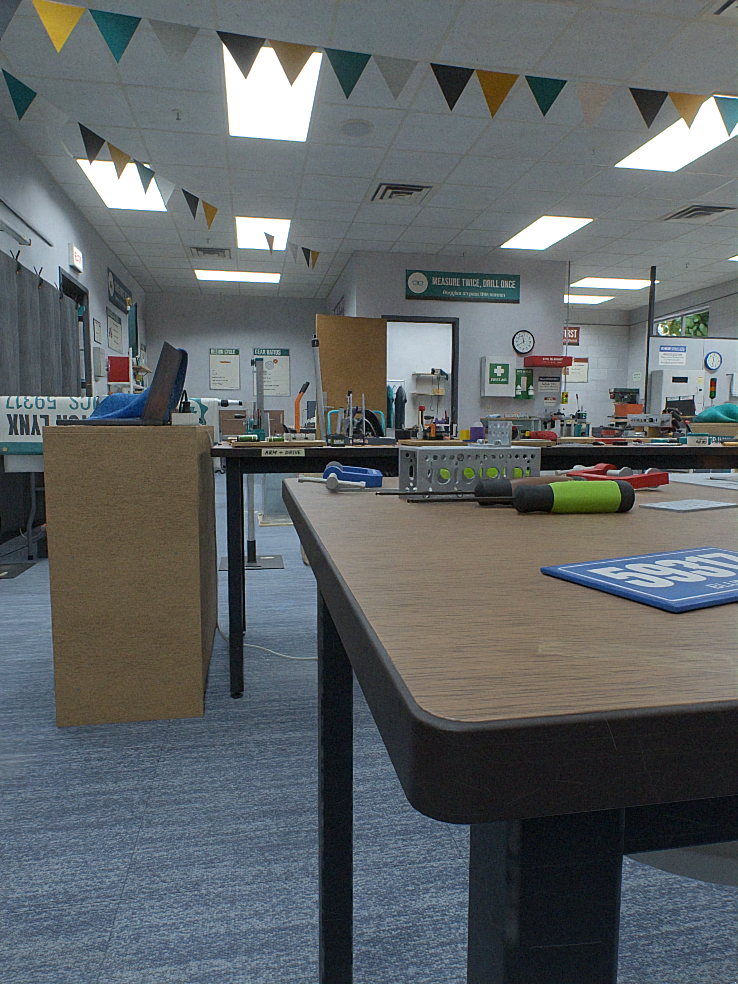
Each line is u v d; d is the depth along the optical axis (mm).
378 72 3839
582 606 244
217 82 3958
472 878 233
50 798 1387
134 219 6632
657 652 195
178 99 4168
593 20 3337
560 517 477
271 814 1333
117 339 8083
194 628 1746
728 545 369
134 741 1636
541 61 3713
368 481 690
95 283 6999
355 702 1870
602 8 3237
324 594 337
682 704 160
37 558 3832
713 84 3961
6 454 3414
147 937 1013
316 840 1250
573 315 11614
